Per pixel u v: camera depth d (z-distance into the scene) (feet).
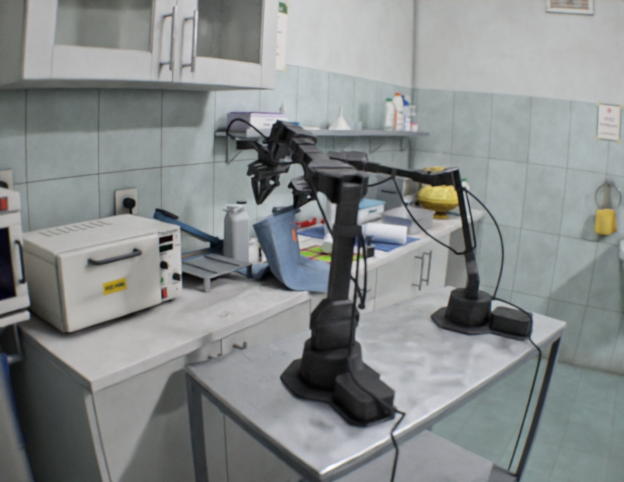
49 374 3.338
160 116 5.262
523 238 9.516
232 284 4.932
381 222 8.195
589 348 8.939
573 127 8.553
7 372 3.433
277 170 4.172
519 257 9.621
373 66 8.863
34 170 4.130
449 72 9.828
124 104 4.843
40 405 3.634
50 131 4.198
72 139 4.416
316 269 5.357
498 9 8.942
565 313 9.181
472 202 10.039
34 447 4.059
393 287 6.848
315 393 3.285
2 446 0.843
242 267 5.004
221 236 6.378
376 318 4.703
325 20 7.433
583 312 8.949
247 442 4.639
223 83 4.607
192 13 4.119
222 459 4.353
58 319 3.467
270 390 3.355
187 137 5.639
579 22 8.047
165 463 3.740
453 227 8.211
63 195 4.440
